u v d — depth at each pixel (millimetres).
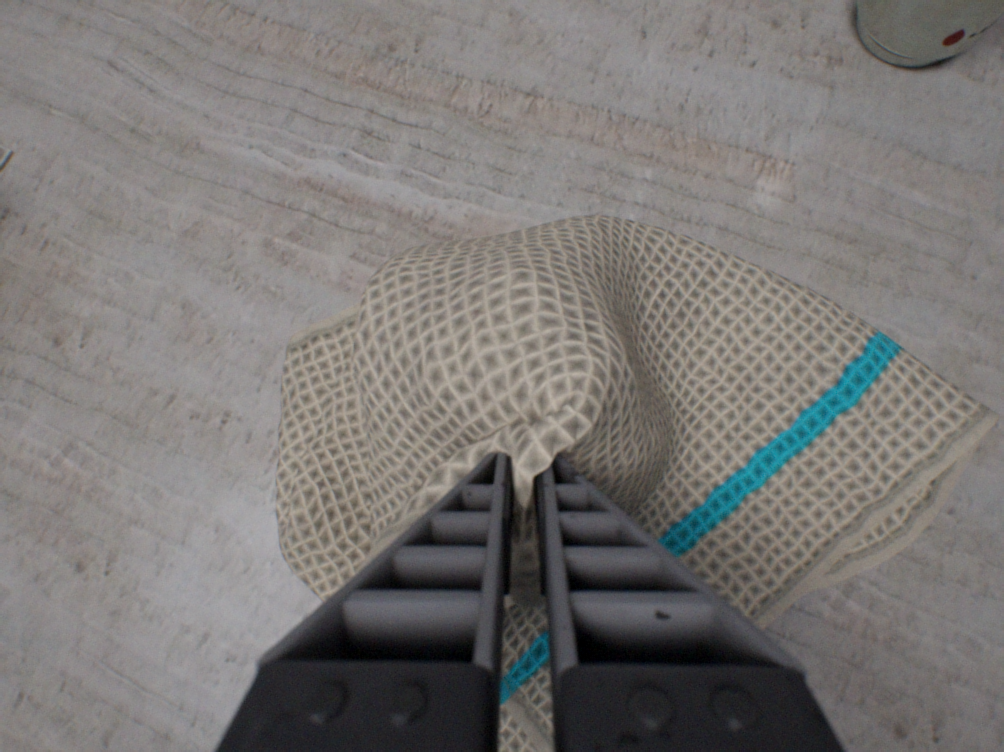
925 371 227
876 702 223
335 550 232
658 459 196
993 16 240
